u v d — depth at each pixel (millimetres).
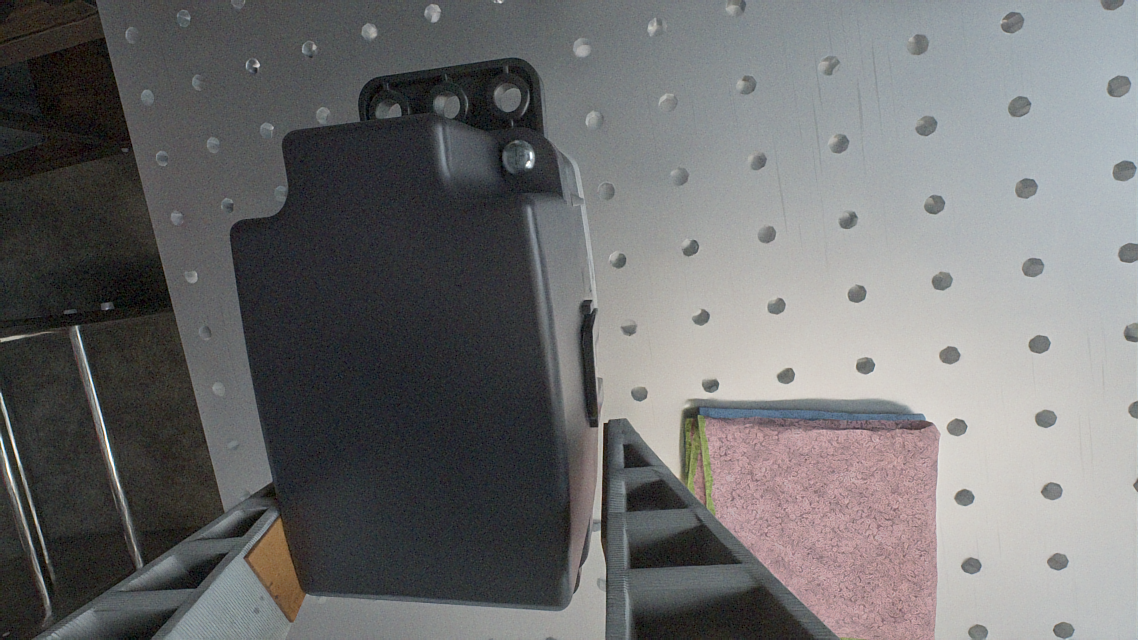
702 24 339
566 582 88
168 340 1454
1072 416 329
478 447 85
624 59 351
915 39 324
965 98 317
